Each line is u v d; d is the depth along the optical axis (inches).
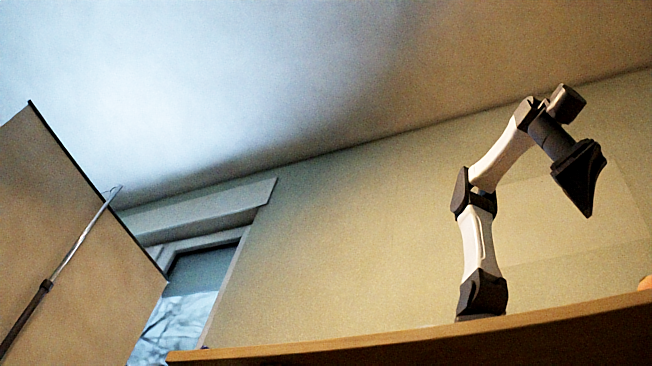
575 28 81.33
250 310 76.88
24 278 55.09
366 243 78.25
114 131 116.23
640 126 70.96
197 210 111.79
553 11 80.46
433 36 87.94
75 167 66.89
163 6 93.98
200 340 80.48
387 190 87.36
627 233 56.98
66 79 109.34
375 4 86.42
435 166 86.92
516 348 27.05
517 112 38.14
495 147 41.00
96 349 62.28
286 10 90.22
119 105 111.10
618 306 23.85
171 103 108.03
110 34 99.94
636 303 23.43
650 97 75.18
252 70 99.32
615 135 72.11
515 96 91.73
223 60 99.10
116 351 65.36
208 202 112.64
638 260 53.17
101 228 68.83
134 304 71.01
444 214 75.73
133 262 73.08
